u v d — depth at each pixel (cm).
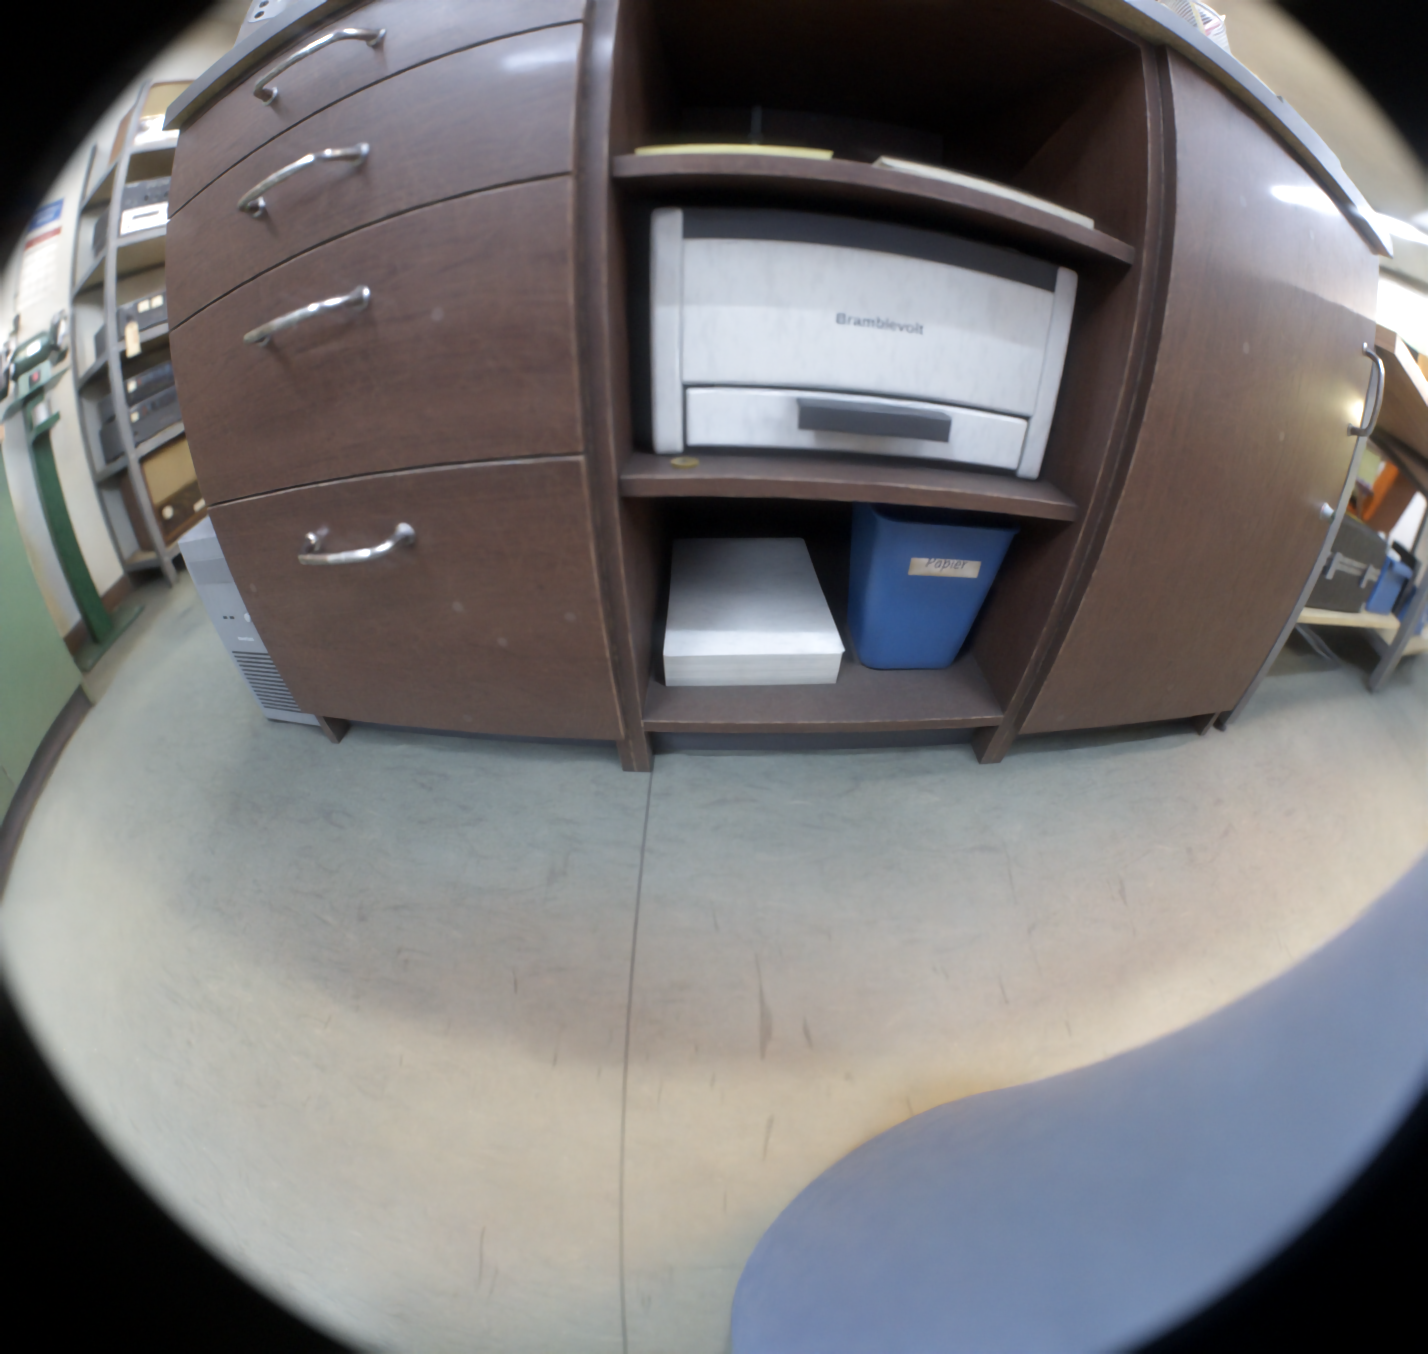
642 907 48.8
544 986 40.3
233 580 45.4
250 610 44.0
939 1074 33.7
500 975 40.4
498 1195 21.1
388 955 39.1
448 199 24.3
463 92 18.1
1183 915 42.6
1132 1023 33.4
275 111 12.3
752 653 60.2
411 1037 32.4
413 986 37.1
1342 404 28.5
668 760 65.4
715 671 61.5
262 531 38.2
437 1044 32.7
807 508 101.0
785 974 43.4
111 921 22.4
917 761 66.2
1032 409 43.1
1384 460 144.2
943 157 57.8
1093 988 38.2
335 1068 26.4
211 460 32.2
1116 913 45.2
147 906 28.8
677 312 38.3
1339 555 50.3
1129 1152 6.1
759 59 36.4
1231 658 53.6
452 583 43.7
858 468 45.8
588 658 49.5
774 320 38.9
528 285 29.0
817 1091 33.4
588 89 20.9
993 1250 5.6
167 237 14.9
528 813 57.1
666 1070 34.8
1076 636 49.7
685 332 39.3
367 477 36.6
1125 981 37.9
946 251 34.6
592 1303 12.5
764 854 54.9
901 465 47.7
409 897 45.4
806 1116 31.3
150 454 79.4
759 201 37.4
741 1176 26.3
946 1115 24.6
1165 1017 32.6
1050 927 45.3
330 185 20.1
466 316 29.8
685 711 59.2
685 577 73.3
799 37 29.9
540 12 14.4
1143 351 32.5
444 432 35.1
